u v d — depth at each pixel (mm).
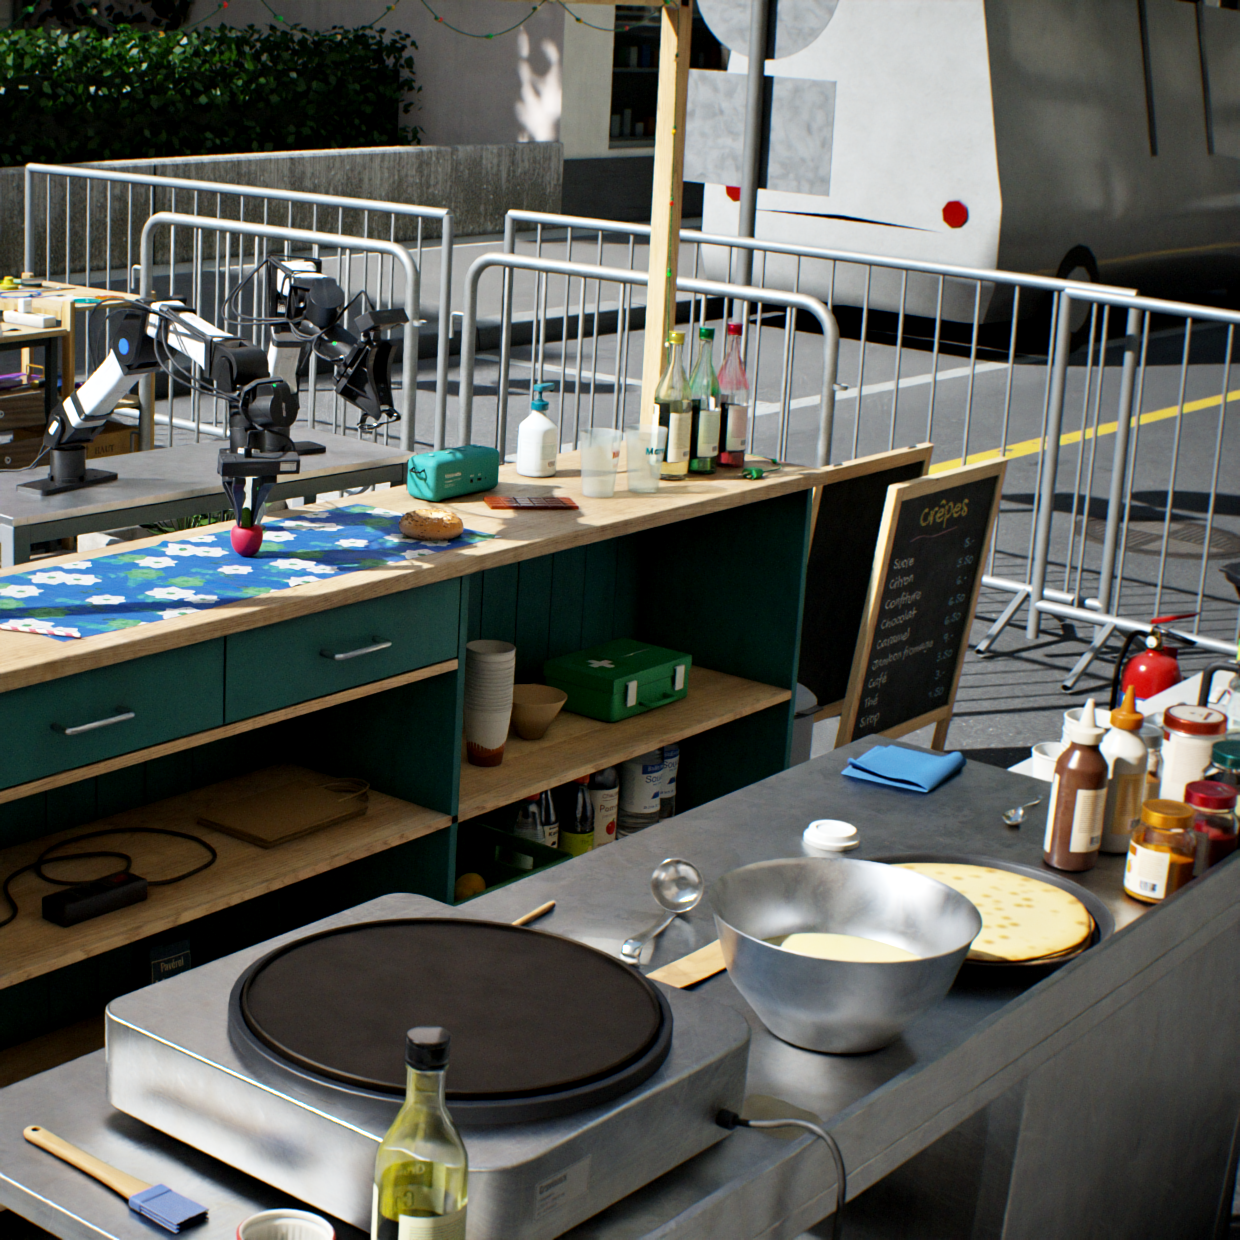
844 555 5327
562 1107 1803
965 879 2531
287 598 3519
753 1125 1914
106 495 4016
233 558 3745
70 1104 2015
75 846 3761
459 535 3916
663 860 2624
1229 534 8358
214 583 3589
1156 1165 2578
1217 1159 2755
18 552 3857
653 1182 1909
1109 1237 2514
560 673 4520
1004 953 2334
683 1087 1882
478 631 4540
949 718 5573
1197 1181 2714
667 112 4622
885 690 5267
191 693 3419
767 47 7798
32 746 3209
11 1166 1904
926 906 2245
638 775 4743
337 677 3654
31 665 3151
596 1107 1819
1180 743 3244
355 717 4061
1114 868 2627
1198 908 2435
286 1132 1833
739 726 4816
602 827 4713
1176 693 3798
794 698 4726
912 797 2849
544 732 4364
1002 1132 2239
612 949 2378
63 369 7403
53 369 7319
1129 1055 2418
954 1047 2031
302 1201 1866
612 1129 1815
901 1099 1968
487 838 4502
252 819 3851
